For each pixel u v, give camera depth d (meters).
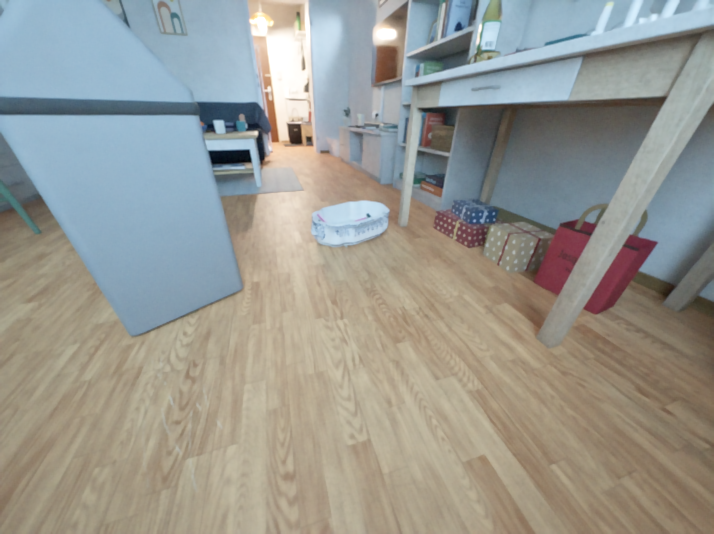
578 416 0.586
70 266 1.156
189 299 0.850
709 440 0.543
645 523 0.433
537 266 1.134
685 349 0.755
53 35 0.481
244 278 1.075
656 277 1.002
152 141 0.638
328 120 4.340
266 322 0.848
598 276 0.627
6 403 0.608
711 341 0.782
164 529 0.425
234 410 0.596
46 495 0.462
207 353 0.737
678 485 0.477
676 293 0.892
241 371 0.686
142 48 0.569
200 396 0.625
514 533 0.422
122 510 0.445
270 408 0.600
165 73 0.609
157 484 0.476
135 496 0.461
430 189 1.918
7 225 1.578
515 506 0.451
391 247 1.331
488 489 0.471
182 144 0.683
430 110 2.157
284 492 0.467
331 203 1.989
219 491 0.468
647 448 0.530
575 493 0.467
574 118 1.191
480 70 0.810
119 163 0.610
